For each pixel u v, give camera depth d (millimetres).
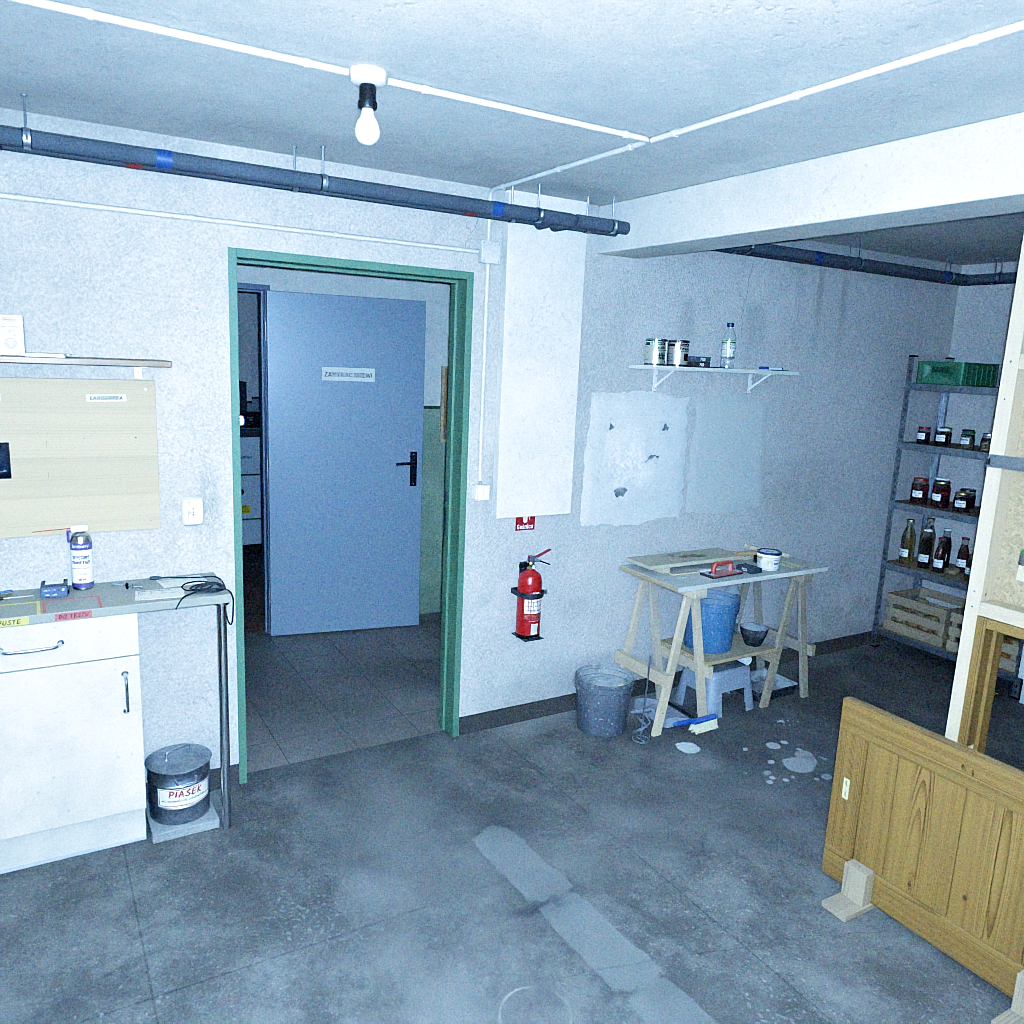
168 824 2816
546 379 3484
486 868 2716
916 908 2454
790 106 2063
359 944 2343
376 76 1916
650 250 3361
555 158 2709
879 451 4812
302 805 3040
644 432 3865
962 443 4566
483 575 3560
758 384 4199
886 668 4717
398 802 3089
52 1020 2036
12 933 2326
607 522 3857
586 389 3655
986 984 2296
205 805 2889
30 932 2333
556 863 2759
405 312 4678
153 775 2793
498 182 3124
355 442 4722
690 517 4129
